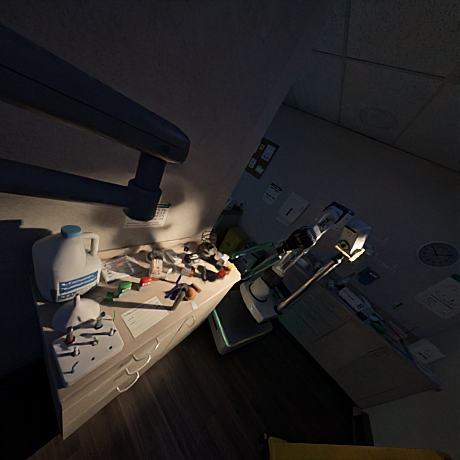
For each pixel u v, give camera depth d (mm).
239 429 1119
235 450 1030
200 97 555
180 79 481
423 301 1637
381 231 1762
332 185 1973
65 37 310
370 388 1556
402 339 1609
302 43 701
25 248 492
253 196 2616
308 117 2036
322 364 1792
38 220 468
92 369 432
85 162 455
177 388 1124
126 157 519
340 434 1434
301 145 2120
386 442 1288
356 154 1807
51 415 804
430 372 1310
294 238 792
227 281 1016
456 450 1002
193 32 432
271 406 1332
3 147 344
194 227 1077
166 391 1084
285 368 1675
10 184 182
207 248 1065
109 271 659
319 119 1971
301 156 2135
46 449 732
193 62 476
